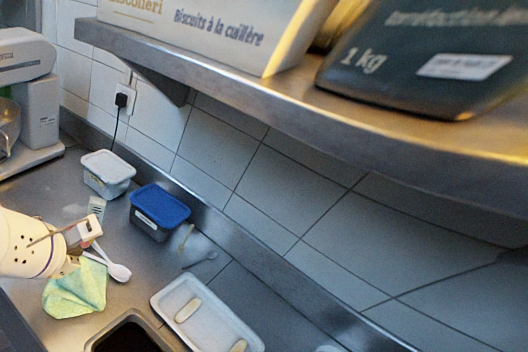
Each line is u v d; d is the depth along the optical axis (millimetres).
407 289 520
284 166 595
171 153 839
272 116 299
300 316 694
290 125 289
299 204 604
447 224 450
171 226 753
